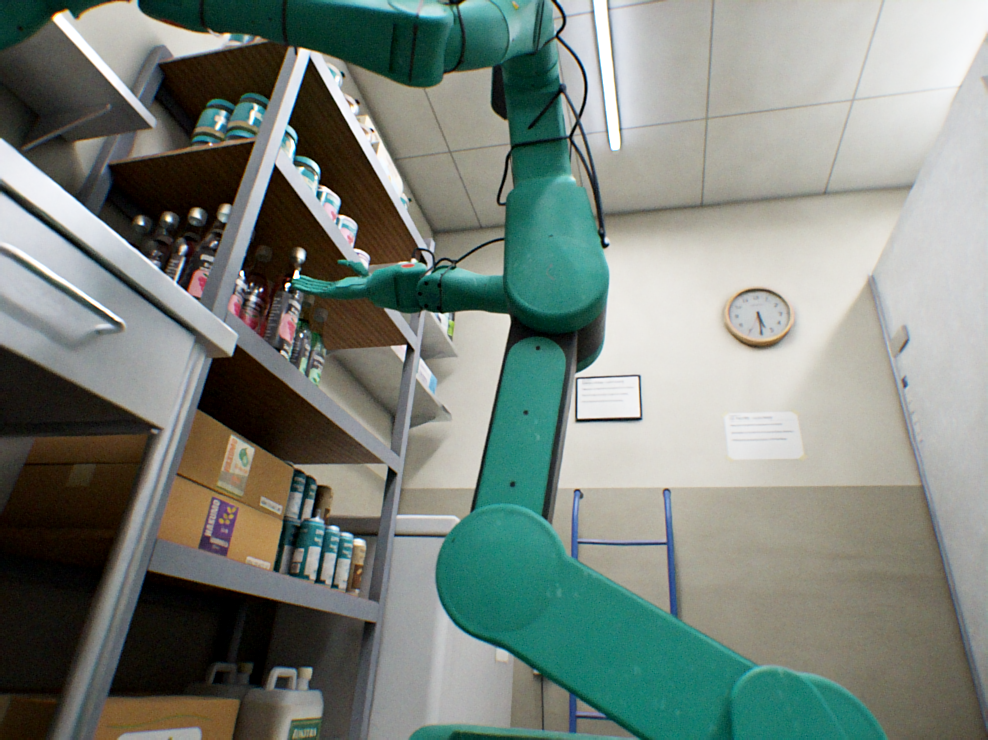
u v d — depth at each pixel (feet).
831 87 8.393
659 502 8.503
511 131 3.597
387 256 7.154
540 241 3.059
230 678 4.797
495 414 2.771
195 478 3.663
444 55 2.647
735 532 8.089
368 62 2.590
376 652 5.213
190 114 5.439
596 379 9.569
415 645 5.326
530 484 2.600
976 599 6.204
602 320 3.112
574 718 6.783
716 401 8.984
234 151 4.266
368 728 5.100
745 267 9.908
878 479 7.974
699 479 8.521
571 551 7.631
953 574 7.200
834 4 7.373
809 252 9.764
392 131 9.640
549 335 2.972
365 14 2.463
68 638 4.128
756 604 7.638
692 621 7.718
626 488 8.701
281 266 5.484
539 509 2.547
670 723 2.046
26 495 3.462
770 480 8.291
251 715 4.309
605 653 2.167
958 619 7.050
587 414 9.333
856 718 1.994
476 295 4.153
